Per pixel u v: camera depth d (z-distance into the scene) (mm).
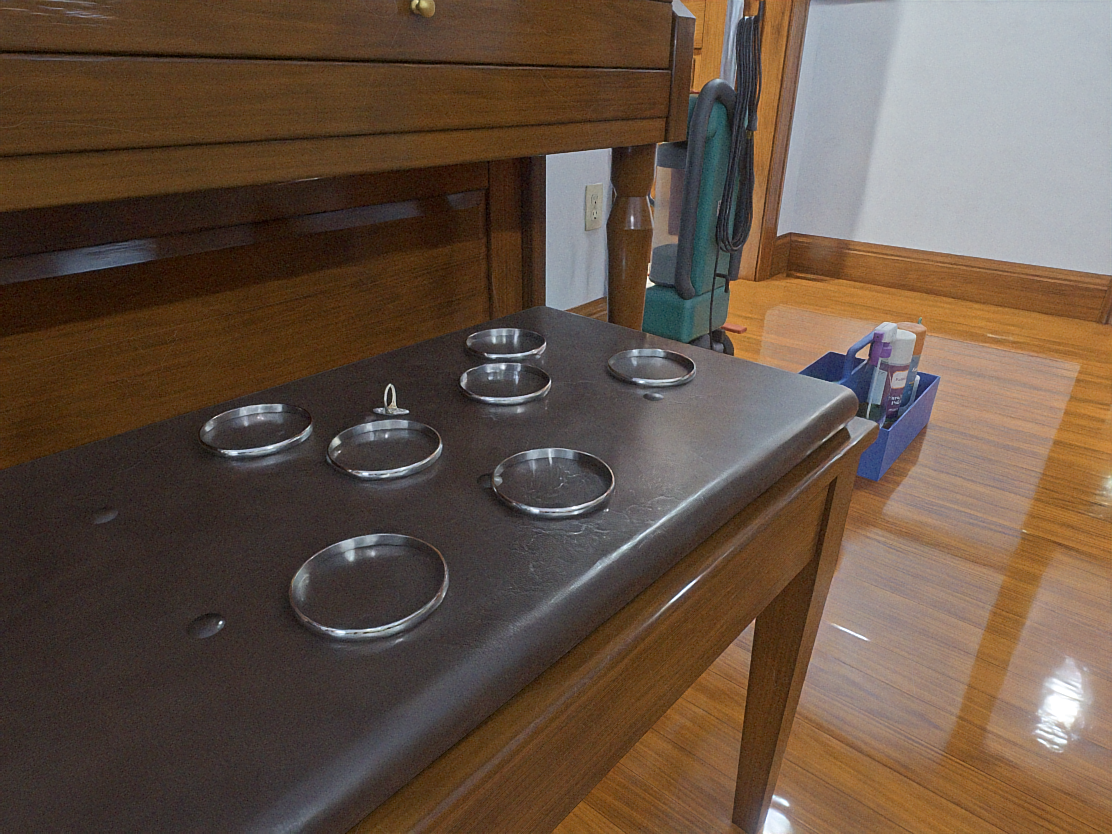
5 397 652
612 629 334
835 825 736
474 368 536
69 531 351
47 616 296
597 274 1932
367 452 427
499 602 305
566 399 500
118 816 216
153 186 463
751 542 403
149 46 438
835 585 1086
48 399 679
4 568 324
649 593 357
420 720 253
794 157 2685
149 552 336
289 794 224
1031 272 2362
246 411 472
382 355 577
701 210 1505
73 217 651
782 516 430
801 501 449
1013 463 1437
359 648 280
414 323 1001
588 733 346
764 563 468
